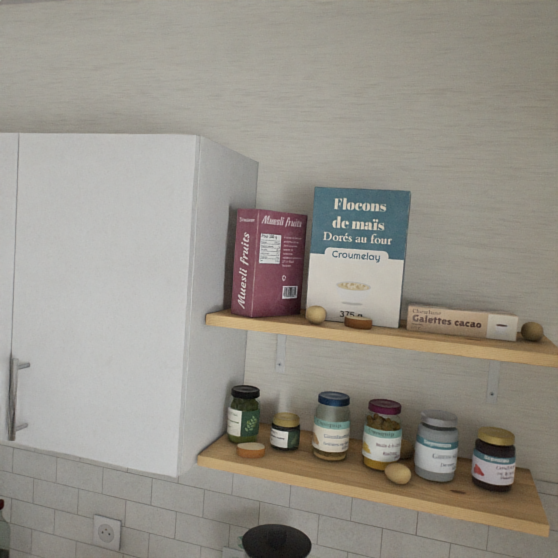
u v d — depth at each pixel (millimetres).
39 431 1153
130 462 1090
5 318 1165
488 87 1174
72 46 1476
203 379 1138
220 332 1202
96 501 1514
